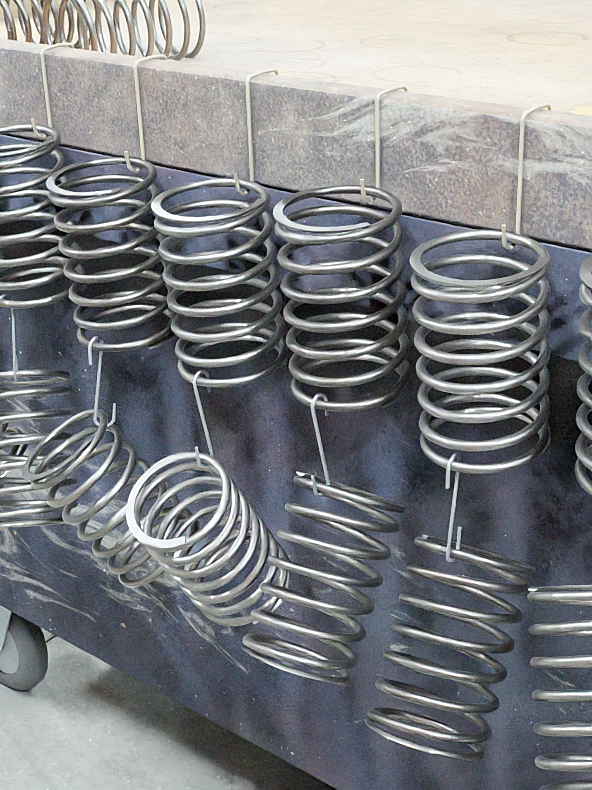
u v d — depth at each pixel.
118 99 0.961
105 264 1.138
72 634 1.402
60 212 0.953
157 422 1.171
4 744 1.533
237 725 1.259
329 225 0.870
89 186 1.019
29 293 1.229
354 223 0.854
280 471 1.085
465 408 0.834
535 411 0.810
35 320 1.238
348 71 1.125
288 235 0.781
